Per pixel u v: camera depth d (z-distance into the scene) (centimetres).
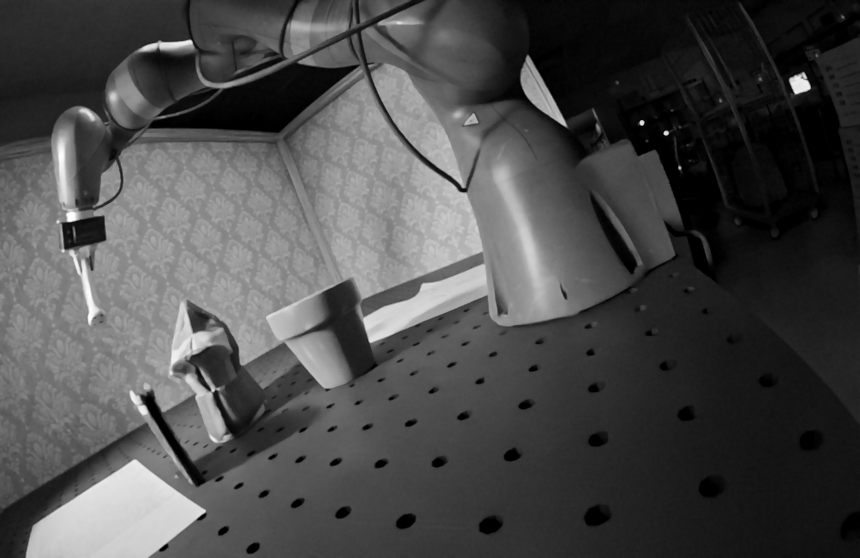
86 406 54.0
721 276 164.8
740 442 9.0
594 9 262.9
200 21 33.5
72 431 46.6
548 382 23.1
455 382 30.4
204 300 104.5
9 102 51.3
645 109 524.0
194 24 34.0
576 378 21.8
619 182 34.2
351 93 144.5
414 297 96.8
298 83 232.6
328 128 153.7
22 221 45.8
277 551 13.9
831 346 60.7
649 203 33.0
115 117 36.8
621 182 34.1
